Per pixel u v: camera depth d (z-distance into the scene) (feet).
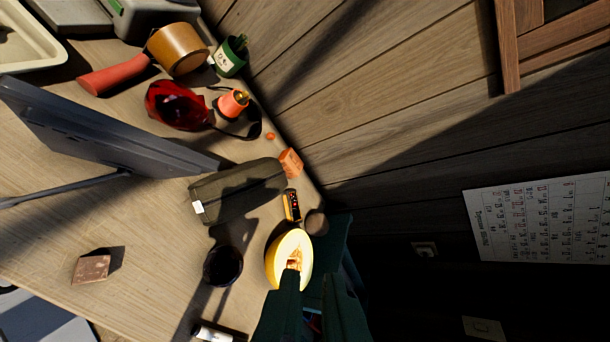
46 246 0.802
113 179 1.017
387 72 1.537
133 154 0.604
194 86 1.529
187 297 1.145
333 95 1.803
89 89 1.000
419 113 1.633
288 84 1.897
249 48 1.822
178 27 1.116
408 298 3.091
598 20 1.088
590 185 1.493
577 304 2.191
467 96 1.445
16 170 0.791
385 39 1.418
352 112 1.837
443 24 1.262
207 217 1.230
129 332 0.927
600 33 1.086
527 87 1.300
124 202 1.029
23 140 0.822
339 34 1.498
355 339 0.210
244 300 1.417
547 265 2.086
